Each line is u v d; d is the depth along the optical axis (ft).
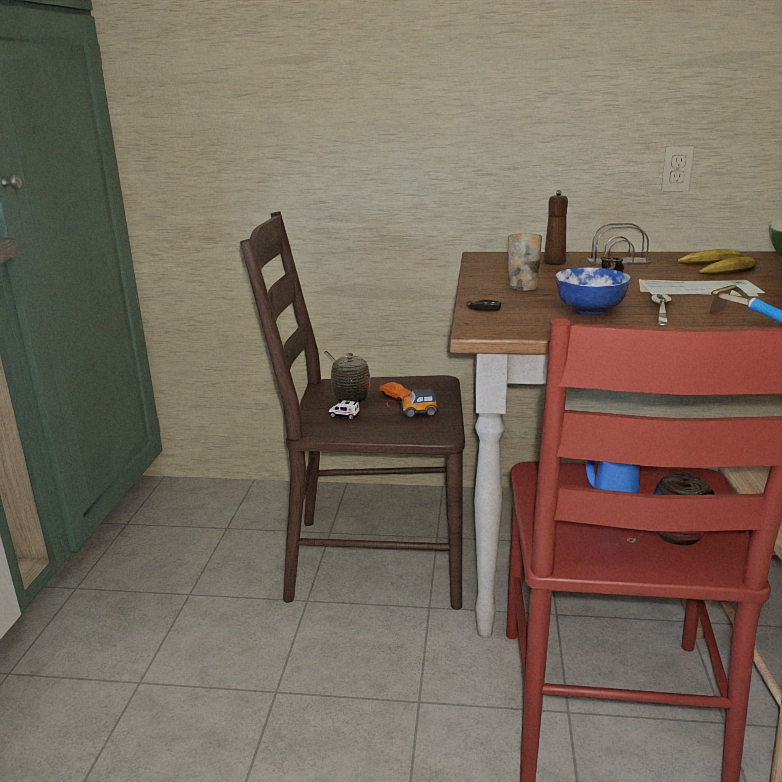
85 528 6.520
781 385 3.347
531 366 4.948
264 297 5.315
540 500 3.888
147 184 7.094
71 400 6.263
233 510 7.624
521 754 4.509
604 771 4.702
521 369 4.964
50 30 5.849
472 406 7.571
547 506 3.885
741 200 6.541
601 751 4.839
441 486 7.947
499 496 5.329
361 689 5.378
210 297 7.452
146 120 6.870
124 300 7.195
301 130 6.746
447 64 6.401
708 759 4.762
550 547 4.028
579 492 3.847
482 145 6.616
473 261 6.561
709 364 3.312
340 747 4.923
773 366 3.313
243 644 5.834
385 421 5.962
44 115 5.799
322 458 7.998
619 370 3.401
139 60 6.678
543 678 4.333
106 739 5.034
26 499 6.060
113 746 4.980
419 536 7.112
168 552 6.985
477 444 7.725
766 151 6.371
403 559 6.786
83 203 6.387
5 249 5.168
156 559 6.889
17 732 5.108
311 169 6.866
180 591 6.453
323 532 7.217
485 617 5.719
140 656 5.744
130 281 7.257
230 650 5.778
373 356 7.490
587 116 6.429
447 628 5.937
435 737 4.976
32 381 5.815
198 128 6.843
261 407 7.851
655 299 5.335
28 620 6.161
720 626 5.874
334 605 6.229
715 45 6.116
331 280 7.242
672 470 5.127
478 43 6.312
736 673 4.154
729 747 4.278
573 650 5.677
